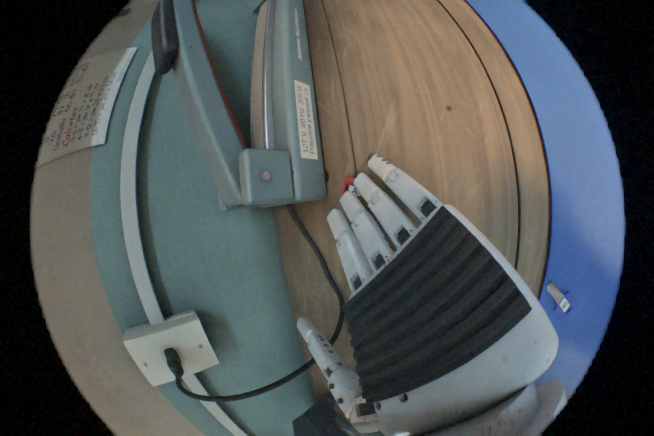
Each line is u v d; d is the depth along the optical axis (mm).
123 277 124
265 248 284
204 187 213
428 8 80
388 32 121
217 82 131
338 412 189
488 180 108
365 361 69
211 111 122
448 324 50
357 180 156
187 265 194
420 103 130
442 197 136
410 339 58
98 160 91
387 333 68
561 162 54
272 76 169
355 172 188
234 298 240
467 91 99
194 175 201
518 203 95
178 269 184
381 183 171
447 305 54
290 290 295
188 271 194
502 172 98
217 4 141
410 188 106
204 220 214
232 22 186
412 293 69
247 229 262
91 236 91
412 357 53
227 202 168
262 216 281
